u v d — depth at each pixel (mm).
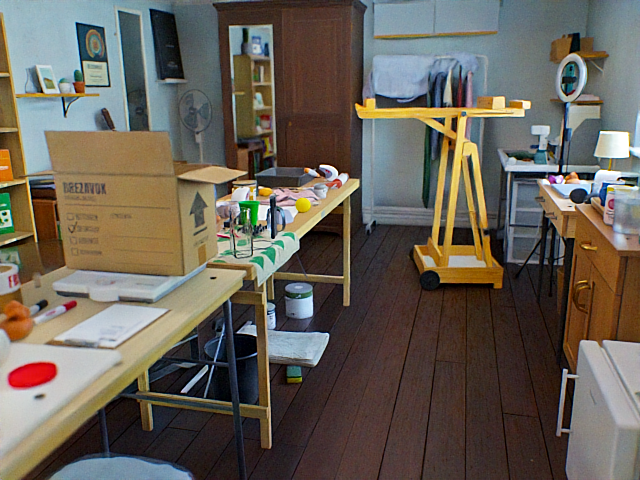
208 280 1572
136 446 2068
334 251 4547
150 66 5138
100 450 2047
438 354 2753
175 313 1340
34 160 3820
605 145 2994
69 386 988
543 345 2838
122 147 1390
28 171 3773
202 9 5374
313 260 4311
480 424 2175
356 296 3544
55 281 1581
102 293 1401
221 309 3357
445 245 3614
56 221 3449
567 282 2522
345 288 3362
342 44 4547
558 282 3193
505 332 2994
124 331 1231
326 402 2339
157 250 1457
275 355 2692
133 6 4837
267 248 1880
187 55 5526
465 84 4962
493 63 4864
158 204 1422
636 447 1294
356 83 4838
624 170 3286
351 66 4597
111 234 1477
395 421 2200
